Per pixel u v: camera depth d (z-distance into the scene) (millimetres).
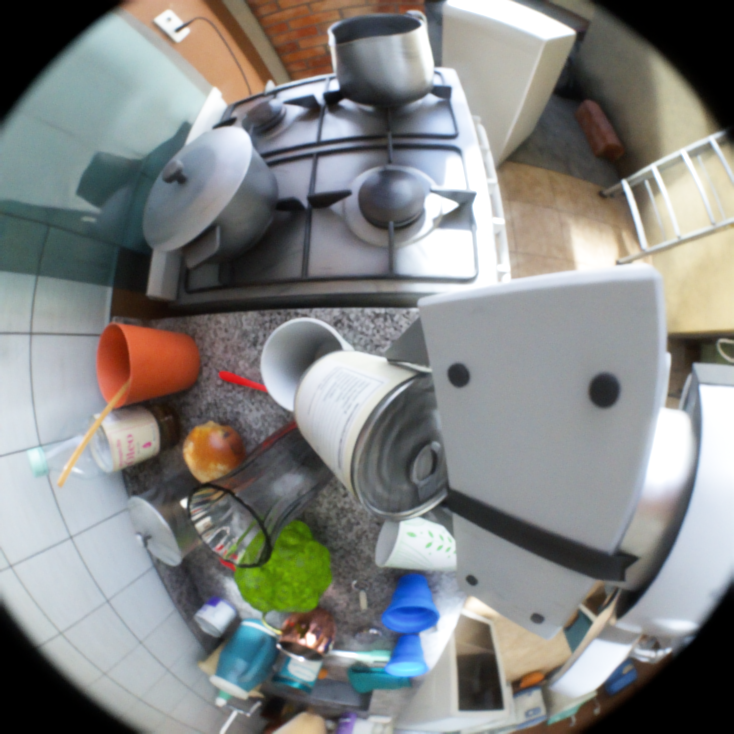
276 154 358
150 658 173
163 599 309
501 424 55
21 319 138
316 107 343
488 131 815
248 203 261
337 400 121
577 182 959
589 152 907
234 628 404
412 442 111
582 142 908
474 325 55
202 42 225
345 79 241
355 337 322
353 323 322
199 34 194
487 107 681
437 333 65
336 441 111
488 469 62
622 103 453
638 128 468
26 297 142
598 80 498
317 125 344
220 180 223
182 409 375
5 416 107
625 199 885
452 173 314
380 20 162
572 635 838
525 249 1059
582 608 837
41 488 147
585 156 920
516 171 1033
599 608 855
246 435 354
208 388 362
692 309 557
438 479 125
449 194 290
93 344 276
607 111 641
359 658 317
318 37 468
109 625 143
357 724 336
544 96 597
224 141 223
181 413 376
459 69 560
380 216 312
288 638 263
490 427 59
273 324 339
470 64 501
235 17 234
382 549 299
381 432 102
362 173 336
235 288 376
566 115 900
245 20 277
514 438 53
